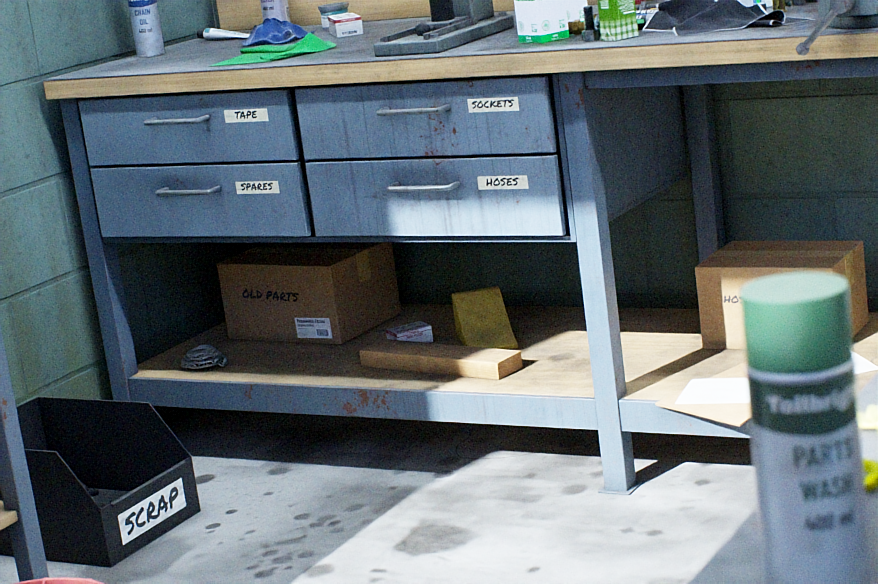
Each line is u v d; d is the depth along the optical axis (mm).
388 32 4102
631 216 4241
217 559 3597
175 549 3676
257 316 4393
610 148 3700
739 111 4042
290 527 3716
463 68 3543
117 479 3964
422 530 3604
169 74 3889
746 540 1235
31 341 4086
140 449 3907
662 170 3932
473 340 4083
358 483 3918
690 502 3570
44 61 4113
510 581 3312
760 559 1201
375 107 3678
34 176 4088
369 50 3806
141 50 4233
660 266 4240
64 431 4001
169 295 4510
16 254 4042
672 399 3569
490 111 3553
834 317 1064
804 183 4015
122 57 4350
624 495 3652
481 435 4121
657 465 3792
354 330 4323
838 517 1089
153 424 3870
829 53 3184
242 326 4428
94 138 4053
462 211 3647
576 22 3595
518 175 3563
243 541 3674
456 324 4206
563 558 3383
